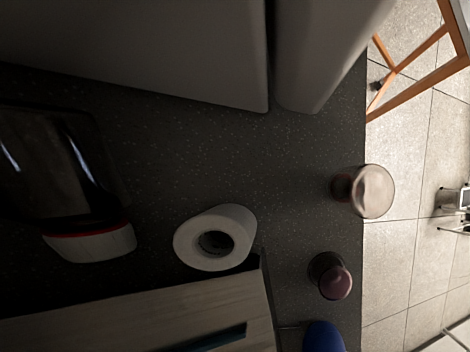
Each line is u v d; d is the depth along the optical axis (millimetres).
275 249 218
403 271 1675
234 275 142
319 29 70
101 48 84
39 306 140
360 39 76
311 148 208
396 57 1098
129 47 82
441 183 1614
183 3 60
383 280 1570
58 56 91
